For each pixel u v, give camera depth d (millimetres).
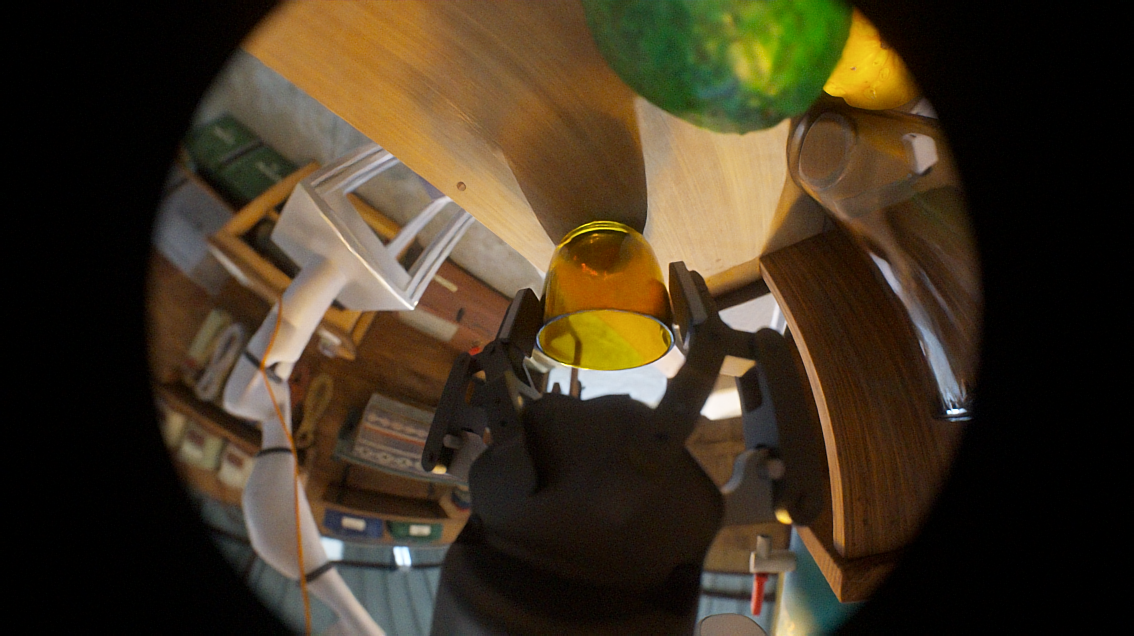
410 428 849
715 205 105
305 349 693
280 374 366
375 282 287
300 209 143
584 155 96
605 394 60
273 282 387
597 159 97
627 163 97
